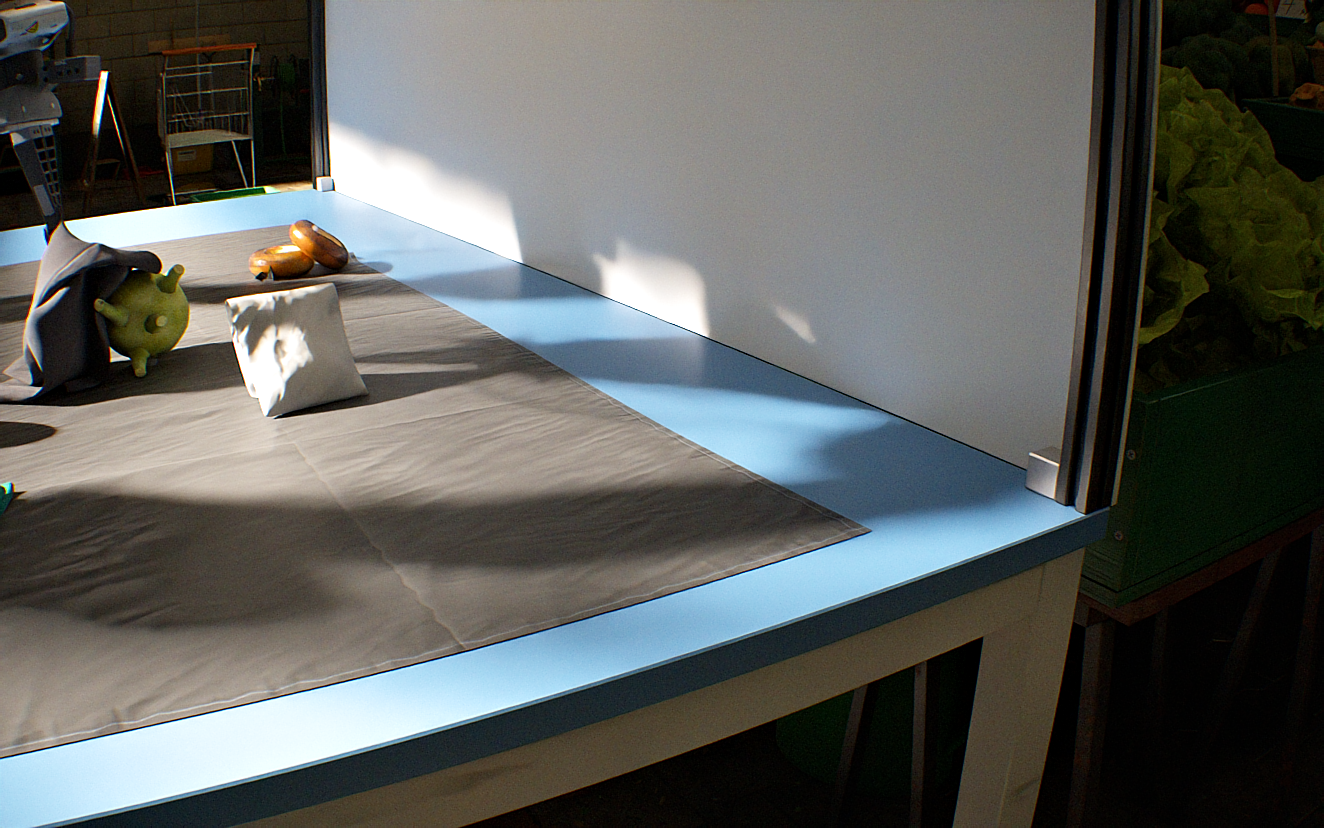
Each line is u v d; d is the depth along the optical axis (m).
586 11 1.268
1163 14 1.541
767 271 1.065
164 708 0.518
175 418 0.919
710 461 0.845
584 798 1.558
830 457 0.856
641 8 1.170
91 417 0.925
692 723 0.618
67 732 0.489
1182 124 0.979
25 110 0.937
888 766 1.534
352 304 1.305
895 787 1.544
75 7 8.398
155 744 0.490
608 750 0.591
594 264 1.349
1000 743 0.814
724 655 0.602
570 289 1.375
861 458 0.854
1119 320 0.721
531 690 0.553
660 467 0.833
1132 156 0.677
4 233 1.917
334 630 0.601
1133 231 0.699
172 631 0.590
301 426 0.909
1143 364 1.052
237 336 0.961
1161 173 1.085
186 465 0.815
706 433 0.904
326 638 0.592
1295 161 1.318
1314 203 0.982
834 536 0.723
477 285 1.397
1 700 0.508
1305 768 1.537
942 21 0.820
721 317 1.143
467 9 1.550
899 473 0.825
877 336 0.951
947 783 1.580
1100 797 1.525
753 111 1.040
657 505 0.768
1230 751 1.602
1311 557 1.215
